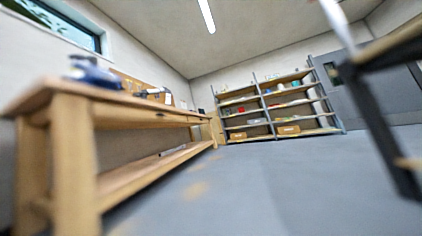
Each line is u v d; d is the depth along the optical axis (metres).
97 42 1.076
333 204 0.367
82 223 0.311
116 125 0.663
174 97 1.919
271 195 0.457
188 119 1.133
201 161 1.134
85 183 0.338
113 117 0.484
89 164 0.358
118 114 0.497
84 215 0.319
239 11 1.290
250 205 0.419
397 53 0.279
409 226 0.269
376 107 0.365
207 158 1.219
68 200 0.300
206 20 1.337
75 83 0.357
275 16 1.420
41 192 0.475
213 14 1.279
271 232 0.306
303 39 1.926
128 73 1.173
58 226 0.290
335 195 0.404
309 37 1.899
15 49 0.568
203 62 2.146
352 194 0.397
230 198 0.477
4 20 0.563
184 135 1.870
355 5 1.436
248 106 2.213
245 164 0.858
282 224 0.324
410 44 0.256
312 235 0.282
